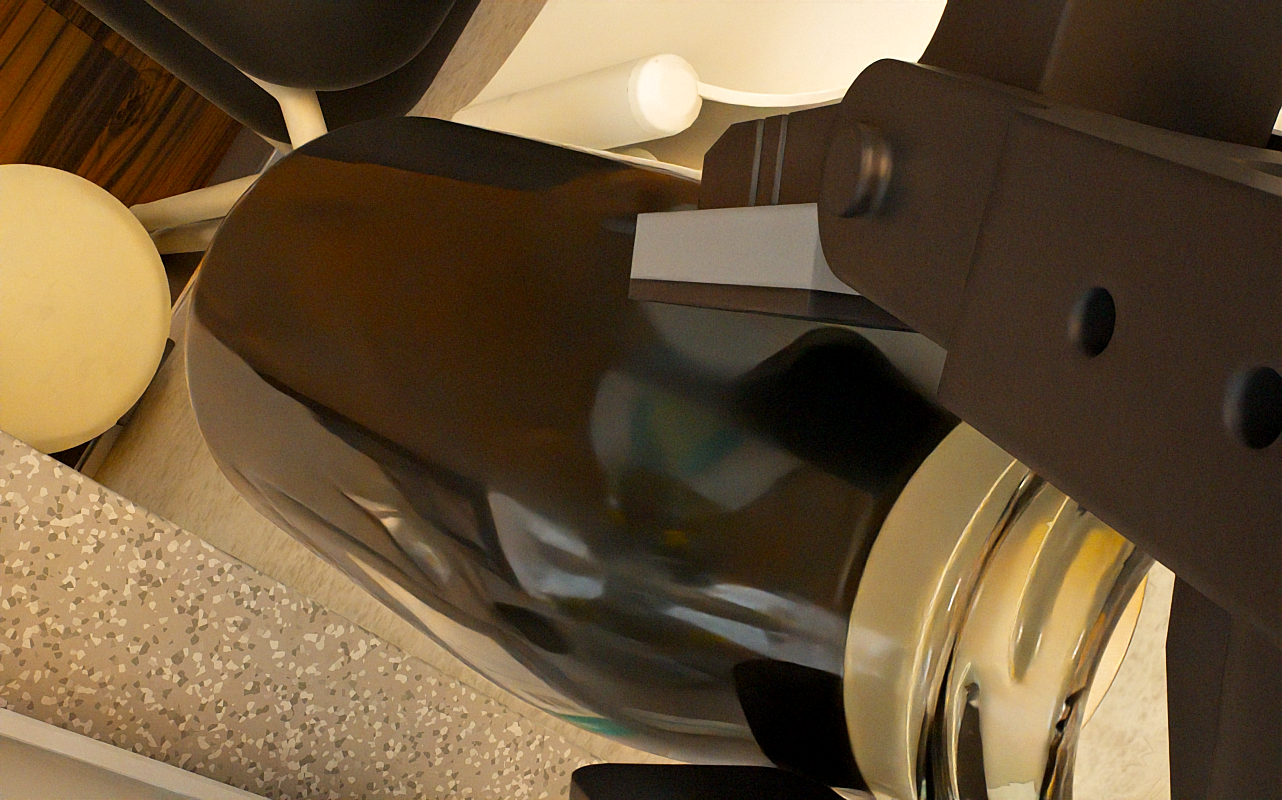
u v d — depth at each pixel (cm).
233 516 108.2
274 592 50.0
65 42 132.0
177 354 128.7
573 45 74.0
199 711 48.8
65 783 46.1
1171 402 5.1
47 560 45.4
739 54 66.7
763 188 11.0
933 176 7.7
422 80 102.2
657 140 78.0
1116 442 5.3
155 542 47.4
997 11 8.3
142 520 47.0
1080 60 7.8
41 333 103.8
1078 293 5.6
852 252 8.5
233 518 108.0
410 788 54.0
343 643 51.7
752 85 64.3
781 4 68.5
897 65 8.2
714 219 10.7
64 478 45.5
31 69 130.6
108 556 46.5
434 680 54.1
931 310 7.6
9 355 102.8
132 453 124.5
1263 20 8.0
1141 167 5.3
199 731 48.9
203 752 49.1
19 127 130.5
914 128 7.9
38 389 104.5
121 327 107.7
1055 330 5.7
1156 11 7.8
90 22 133.1
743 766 13.4
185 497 114.5
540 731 57.2
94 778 46.7
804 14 67.6
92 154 134.4
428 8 92.0
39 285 103.4
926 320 7.6
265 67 87.0
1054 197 5.8
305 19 86.2
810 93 64.4
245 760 50.0
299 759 51.2
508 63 76.5
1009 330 6.0
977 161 7.3
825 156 8.5
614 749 72.3
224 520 108.7
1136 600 14.1
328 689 51.6
